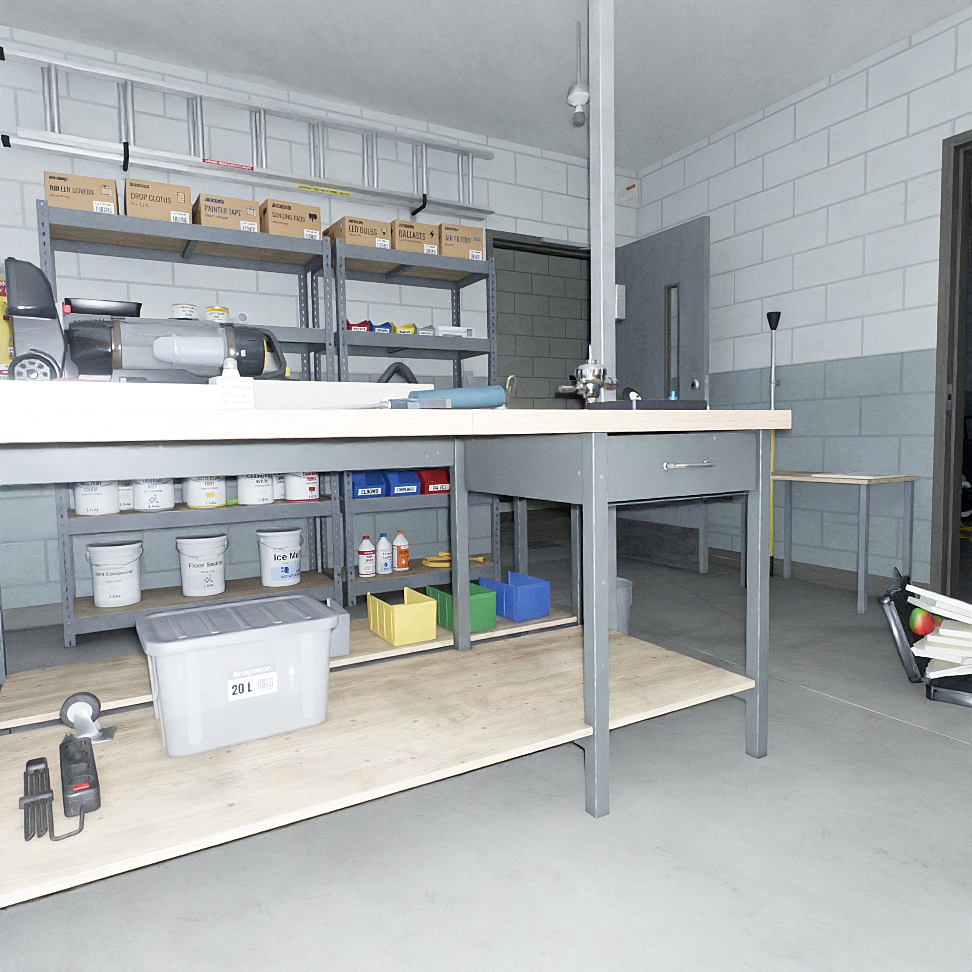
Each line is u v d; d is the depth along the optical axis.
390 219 3.960
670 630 2.954
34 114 3.099
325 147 3.756
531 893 1.277
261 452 1.747
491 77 3.547
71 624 2.876
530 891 1.282
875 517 3.502
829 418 3.691
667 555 4.316
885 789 1.620
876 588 3.513
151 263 3.364
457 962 1.113
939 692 2.124
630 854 1.389
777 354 3.948
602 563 1.486
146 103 3.317
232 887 1.310
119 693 1.765
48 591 3.225
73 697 1.477
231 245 3.318
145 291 3.358
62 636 3.041
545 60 3.396
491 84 3.618
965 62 3.042
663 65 3.463
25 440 0.917
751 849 1.398
